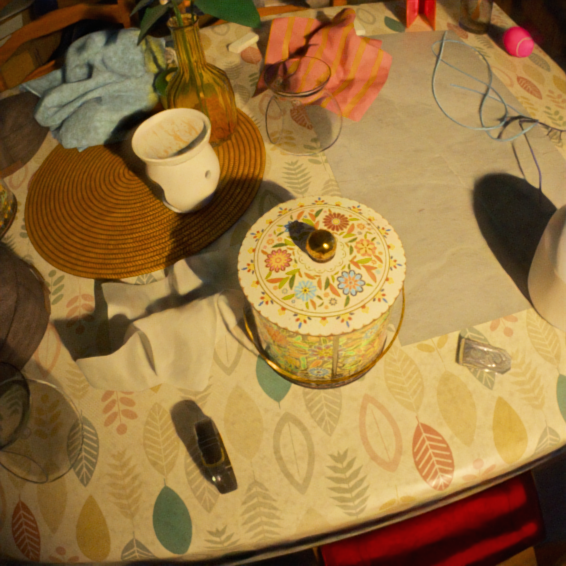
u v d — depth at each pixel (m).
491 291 0.522
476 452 0.427
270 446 0.452
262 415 0.470
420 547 0.631
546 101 0.712
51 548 0.399
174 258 0.578
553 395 0.446
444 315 0.512
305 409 0.470
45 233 0.621
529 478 0.677
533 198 0.592
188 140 0.559
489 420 0.442
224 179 0.644
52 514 0.419
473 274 0.536
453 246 0.560
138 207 0.628
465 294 0.523
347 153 0.657
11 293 0.488
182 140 0.560
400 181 0.622
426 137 0.666
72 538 0.406
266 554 0.515
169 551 0.404
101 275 0.573
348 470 0.431
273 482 0.431
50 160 0.708
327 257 0.389
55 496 0.431
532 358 0.473
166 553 0.404
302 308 0.381
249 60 0.812
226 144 0.682
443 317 0.510
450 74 0.754
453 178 0.619
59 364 0.517
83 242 0.604
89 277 0.574
